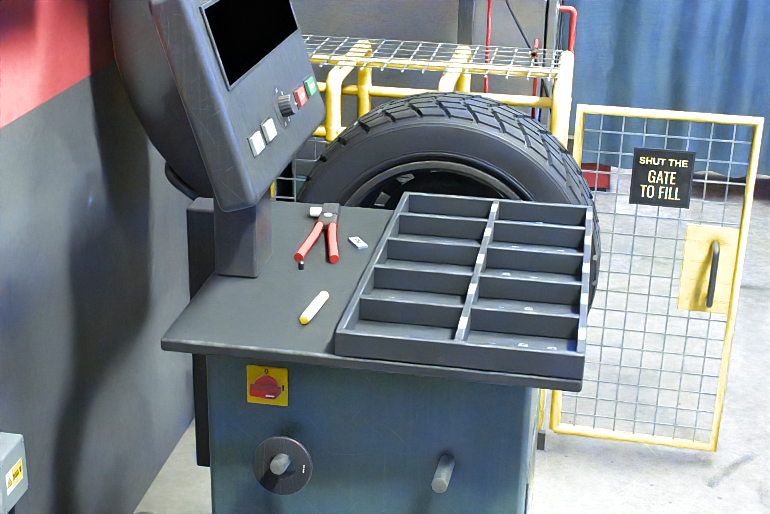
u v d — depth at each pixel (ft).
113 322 8.725
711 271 9.476
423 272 6.417
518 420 6.016
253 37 6.123
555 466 10.228
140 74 7.665
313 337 5.934
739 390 11.534
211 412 6.309
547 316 5.944
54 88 7.432
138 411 9.399
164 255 9.687
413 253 6.830
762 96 15.685
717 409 10.073
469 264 6.796
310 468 6.035
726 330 9.825
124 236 8.794
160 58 7.600
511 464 6.113
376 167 7.778
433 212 7.549
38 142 7.278
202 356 7.949
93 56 7.973
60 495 8.051
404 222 7.210
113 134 8.425
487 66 10.095
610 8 15.615
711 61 15.607
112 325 8.710
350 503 6.362
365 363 5.748
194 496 9.702
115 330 8.776
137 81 7.689
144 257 9.240
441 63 10.153
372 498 6.328
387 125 7.712
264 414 6.254
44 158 7.377
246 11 6.104
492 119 7.664
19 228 7.126
